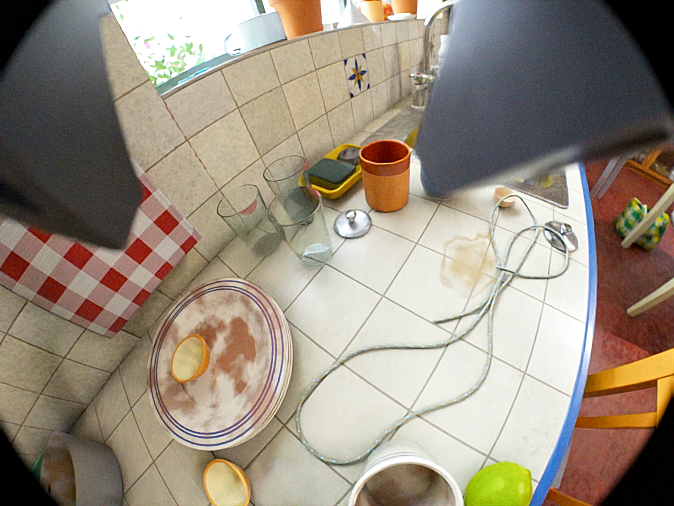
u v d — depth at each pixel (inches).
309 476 7.02
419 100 24.12
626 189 44.93
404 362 9.36
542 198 12.61
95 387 10.54
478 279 10.79
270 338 9.94
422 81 24.50
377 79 22.22
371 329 10.70
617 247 36.44
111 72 6.42
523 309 9.10
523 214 12.42
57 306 6.28
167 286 13.86
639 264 31.22
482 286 10.50
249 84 12.49
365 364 9.72
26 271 4.85
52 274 5.85
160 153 10.36
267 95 13.88
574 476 16.07
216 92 11.17
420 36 24.89
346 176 16.63
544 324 8.30
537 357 7.57
